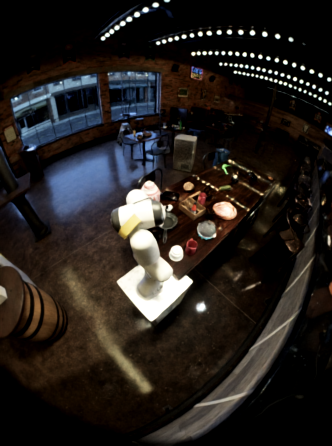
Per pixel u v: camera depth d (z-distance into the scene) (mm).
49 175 3696
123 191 3121
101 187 3213
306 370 363
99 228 2433
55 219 2519
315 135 7042
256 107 9746
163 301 967
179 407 718
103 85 3955
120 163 4003
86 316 1491
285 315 1172
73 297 1627
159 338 1409
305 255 1736
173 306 1561
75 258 2021
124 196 3010
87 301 1624
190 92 6631
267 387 374
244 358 1126
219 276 1959
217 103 8480
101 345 1278
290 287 1562
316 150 5889
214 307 1669
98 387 900
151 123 6656
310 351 449
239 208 1552
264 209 2958
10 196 1368
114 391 901
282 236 1524
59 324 1170
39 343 1083
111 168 3807
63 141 4440
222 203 1430
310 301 696
